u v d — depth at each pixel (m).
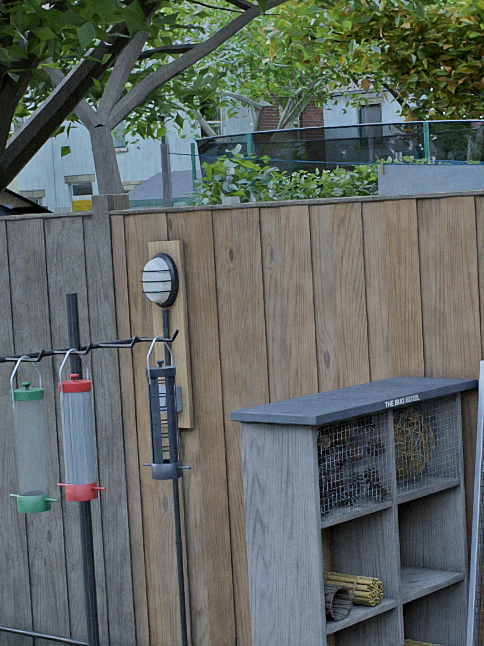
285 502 4.170
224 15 30.786
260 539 4.236
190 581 5.462
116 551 5.659
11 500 6.000
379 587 4.365
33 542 5.953
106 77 19.401
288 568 4.184
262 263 5.130
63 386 3.304
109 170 17.665
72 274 5.680
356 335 4.913
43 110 8.381
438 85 25.268
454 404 4.637
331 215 4.931
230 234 5.204
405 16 25.648
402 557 4.806
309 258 5.000
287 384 5.111
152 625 5.597
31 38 7.657
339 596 4.271
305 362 5.049
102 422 5.662
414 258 4.751
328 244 4.956
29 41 7.592
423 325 4.760
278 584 4.211
